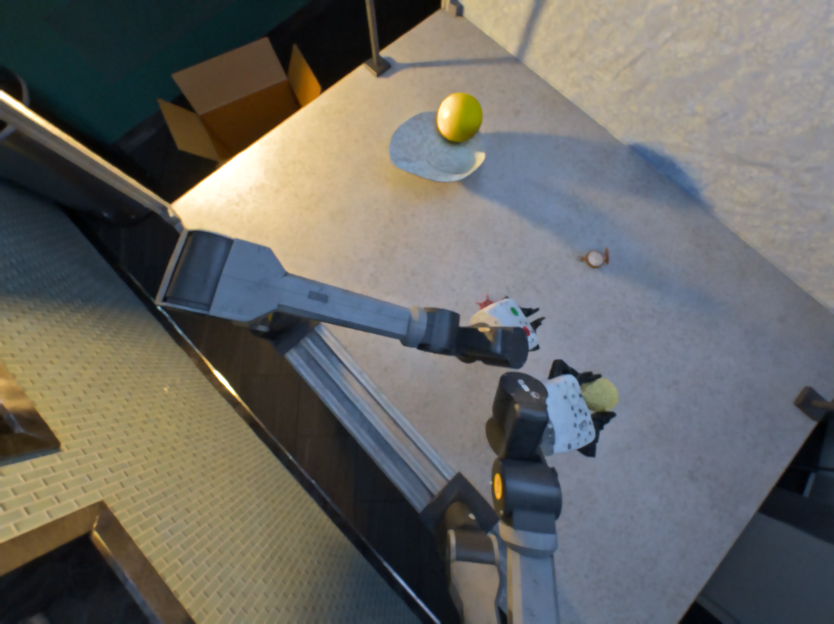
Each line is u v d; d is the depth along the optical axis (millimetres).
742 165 664
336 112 832
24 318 885
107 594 585
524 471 294
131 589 588
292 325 662
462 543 471
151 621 578
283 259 739
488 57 880
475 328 385
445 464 628
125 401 937
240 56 1379
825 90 508
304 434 1428
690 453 658
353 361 670
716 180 721
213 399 1303
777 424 673
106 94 1481
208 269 272
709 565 612
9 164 1132
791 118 560
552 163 807
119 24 1350
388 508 1367
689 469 651
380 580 1214
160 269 1590
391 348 697
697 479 647
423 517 601
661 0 580
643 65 672
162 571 659
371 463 1406
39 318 927
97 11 1276
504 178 795
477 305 721
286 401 1459
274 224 758
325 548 1115
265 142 808
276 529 1006
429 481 624
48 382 791
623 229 769
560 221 771
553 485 286
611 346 705
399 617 1129
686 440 663
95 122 1524
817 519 973
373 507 1367
